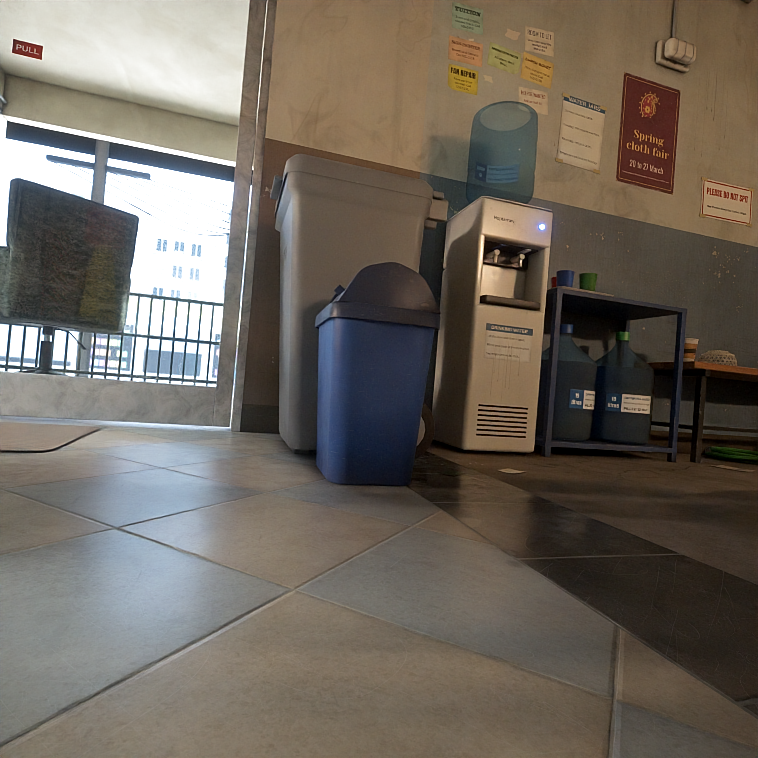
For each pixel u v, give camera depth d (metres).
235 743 0.293
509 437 1.802
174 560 0.564
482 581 0.577
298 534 0.694
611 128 2.347
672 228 2.463
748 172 2.611
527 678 0.385
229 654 0.385
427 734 0.314
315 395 1.392
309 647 0.404
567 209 2.278
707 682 0.401
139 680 0.344
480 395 1.765
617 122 2.357
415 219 1.448
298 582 0.531
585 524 0.885
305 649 0.401
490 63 2.151
